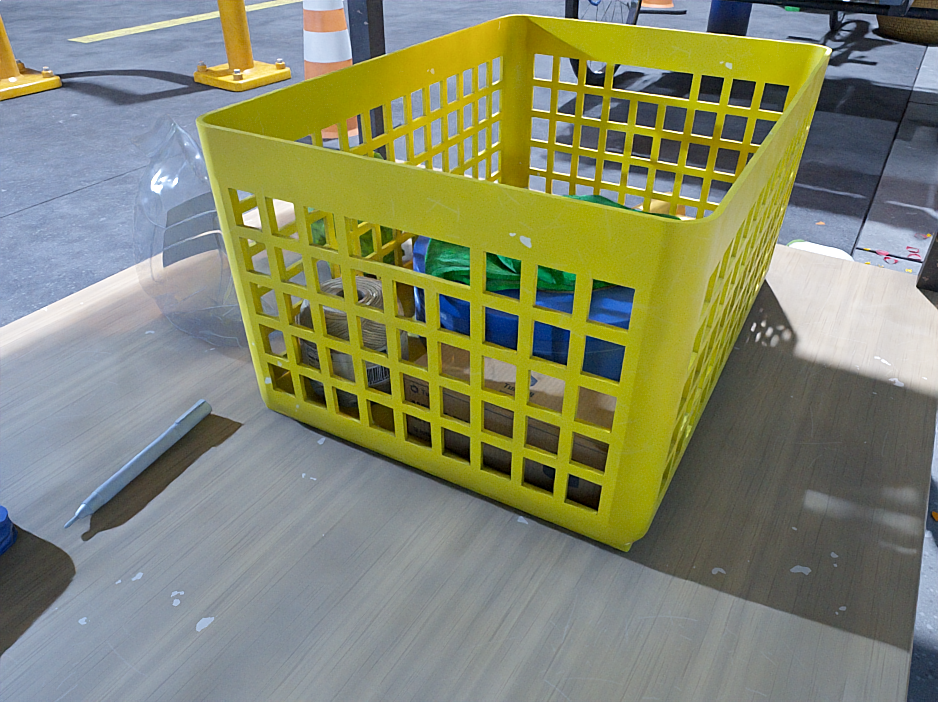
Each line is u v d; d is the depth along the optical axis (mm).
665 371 384
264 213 466
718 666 410
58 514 501
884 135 1882
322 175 424
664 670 407
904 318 729
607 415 483
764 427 585
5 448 557
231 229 491
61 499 513
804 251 854
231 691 395
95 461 546
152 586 452
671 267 347
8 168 1632
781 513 507
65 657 411
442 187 386
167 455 552
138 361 656
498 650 417
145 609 438
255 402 608
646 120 1971
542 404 492
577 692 396
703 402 557
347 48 1698
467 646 419
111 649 415
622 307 569
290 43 2786
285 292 497
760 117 729
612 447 424
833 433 579
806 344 687
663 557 474
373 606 441
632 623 433
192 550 476
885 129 1926
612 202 720
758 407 607
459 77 735
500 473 492
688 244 339
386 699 392
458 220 393
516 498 491
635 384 392
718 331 512
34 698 390
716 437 574
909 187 1573
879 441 572
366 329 536
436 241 627
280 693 394
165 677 401
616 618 436
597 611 440
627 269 357
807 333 704
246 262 504
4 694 392
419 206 401
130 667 406
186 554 473
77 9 3445
